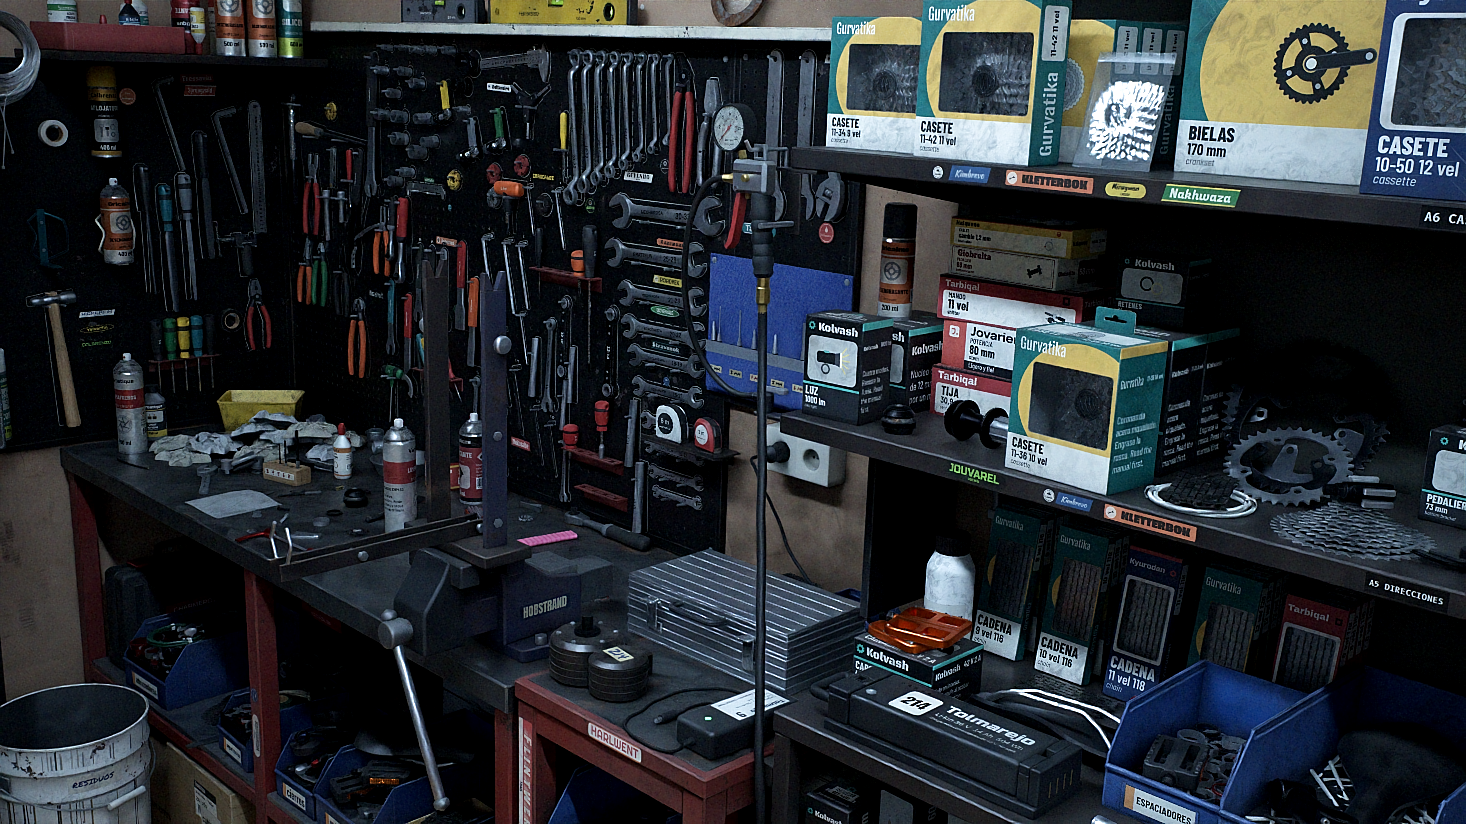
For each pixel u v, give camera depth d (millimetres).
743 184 2052
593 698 2191
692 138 2652
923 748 1830
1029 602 2169
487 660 2354
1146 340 1796
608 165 2816
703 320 2722
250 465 3401
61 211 3395
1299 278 1912
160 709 3353
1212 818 1658
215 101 3600
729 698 2102
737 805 2024
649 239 2796
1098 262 2121
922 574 2360
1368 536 1634
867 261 2438
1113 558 2094
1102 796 1758
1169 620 2001
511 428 3220
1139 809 1723
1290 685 1896
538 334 3097
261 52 3441
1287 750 1714
